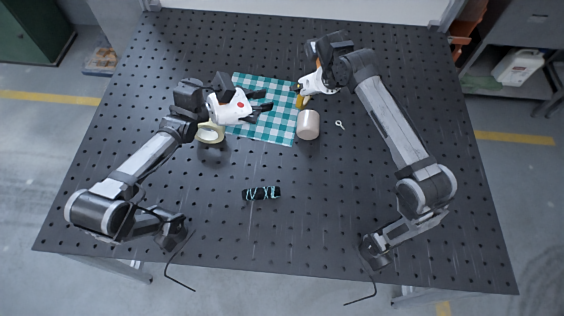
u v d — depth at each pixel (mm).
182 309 1595
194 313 1587
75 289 1632
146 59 1273
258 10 1416
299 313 1597
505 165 2058
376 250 753
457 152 1079
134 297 1619
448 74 1264
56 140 2086
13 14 2023
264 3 1383
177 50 1303
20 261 1697
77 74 2386
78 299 1609
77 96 2278
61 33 2446
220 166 1033
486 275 877
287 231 928
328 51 651
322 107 1166
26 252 1721
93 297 1615
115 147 1062
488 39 1734
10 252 1719
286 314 1593
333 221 947
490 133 2185
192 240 910
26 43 2221
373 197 988
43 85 2324
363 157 1061
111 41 1917
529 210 1903
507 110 2291
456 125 1137
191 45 1319
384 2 1331
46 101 2249
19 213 1831
